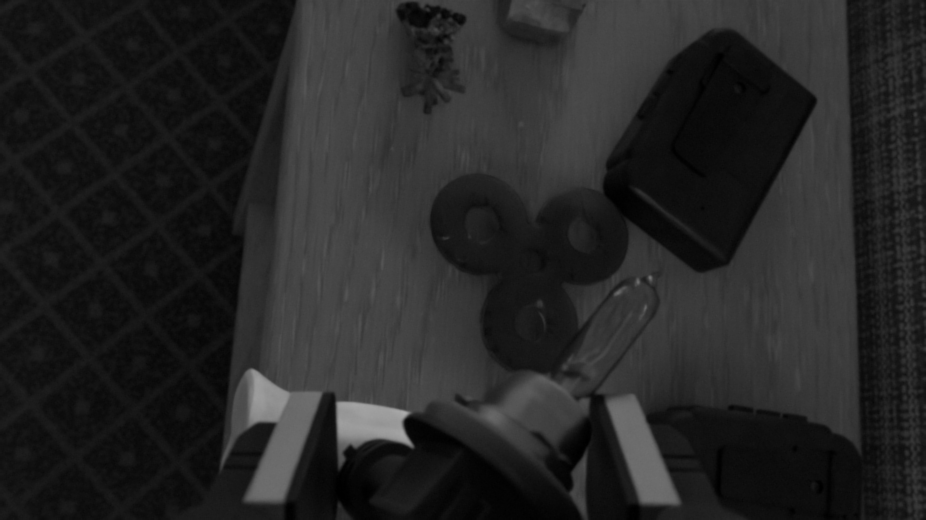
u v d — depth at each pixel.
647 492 0.121
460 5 0.497
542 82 0.503
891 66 0.563
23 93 1.168
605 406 0.146
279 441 0.134
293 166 0.454
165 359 1.162
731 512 0.114
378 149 0.468
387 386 0.448
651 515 0.118
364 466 0.152
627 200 0.486
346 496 0.153
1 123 1.154
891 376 0.533
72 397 1.122
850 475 0.473
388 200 0.465
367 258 0.456
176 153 1.212
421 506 0.127
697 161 0.485
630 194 0.479
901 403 0.524
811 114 0.554
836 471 0.471
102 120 1.191
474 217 0.477
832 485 0.469
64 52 1.192
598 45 0.518
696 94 0.496
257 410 0.373
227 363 1.183
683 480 0.132
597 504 0.145
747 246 0.524
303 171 0.454
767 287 0.523
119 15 1.222
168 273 1.181
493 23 0.501
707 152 0.487
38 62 1.180
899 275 0.537
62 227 1.153
